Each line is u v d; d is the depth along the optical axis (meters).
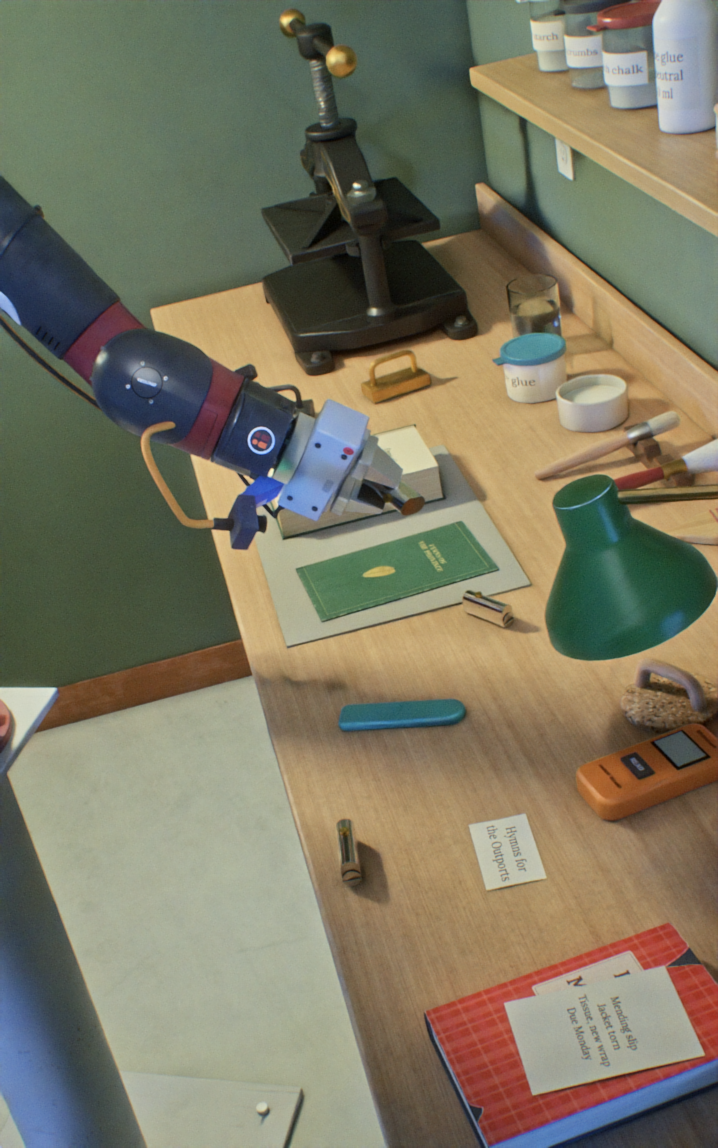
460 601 1.691
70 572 3.069
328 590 1.763
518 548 1.777
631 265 2.163
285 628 1.710
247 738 3.073
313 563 1.827
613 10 1.638
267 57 2.651
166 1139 2.201
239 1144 2.169
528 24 2.350
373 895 1.299
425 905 1.276
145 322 2.842
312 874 1.339
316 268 2.672
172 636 3.194
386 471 1.288
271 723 1.555
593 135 1.584
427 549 1.805
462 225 2.878
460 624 1.654
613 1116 1.048
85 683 3.199
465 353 2.338
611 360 2.210
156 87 2.637
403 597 1.719
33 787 3.061
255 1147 2.159
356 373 2.349
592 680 1.517
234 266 2.825
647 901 1.232
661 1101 1.054
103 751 3.128
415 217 2.383
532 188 2.564
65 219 2.717
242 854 2.754
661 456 1.851
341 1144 2.151
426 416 2.157
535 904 1.253
